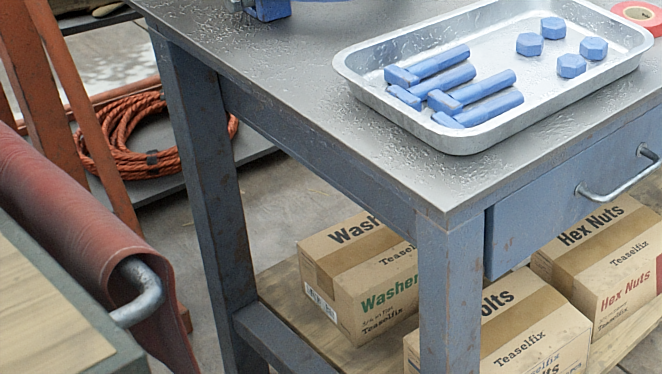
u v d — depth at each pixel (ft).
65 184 2.623
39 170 2.650
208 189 3.882
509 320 3.943
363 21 3.400
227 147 3.860
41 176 2.626
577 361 4.045
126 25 8.556
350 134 2.735
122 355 1.881
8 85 7.501
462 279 2.805
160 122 6.851
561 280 4.320
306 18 3.367
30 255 2.102
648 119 3.412
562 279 4.310
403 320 4.334
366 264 4.163
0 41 4.914
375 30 3.348
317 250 4.213
